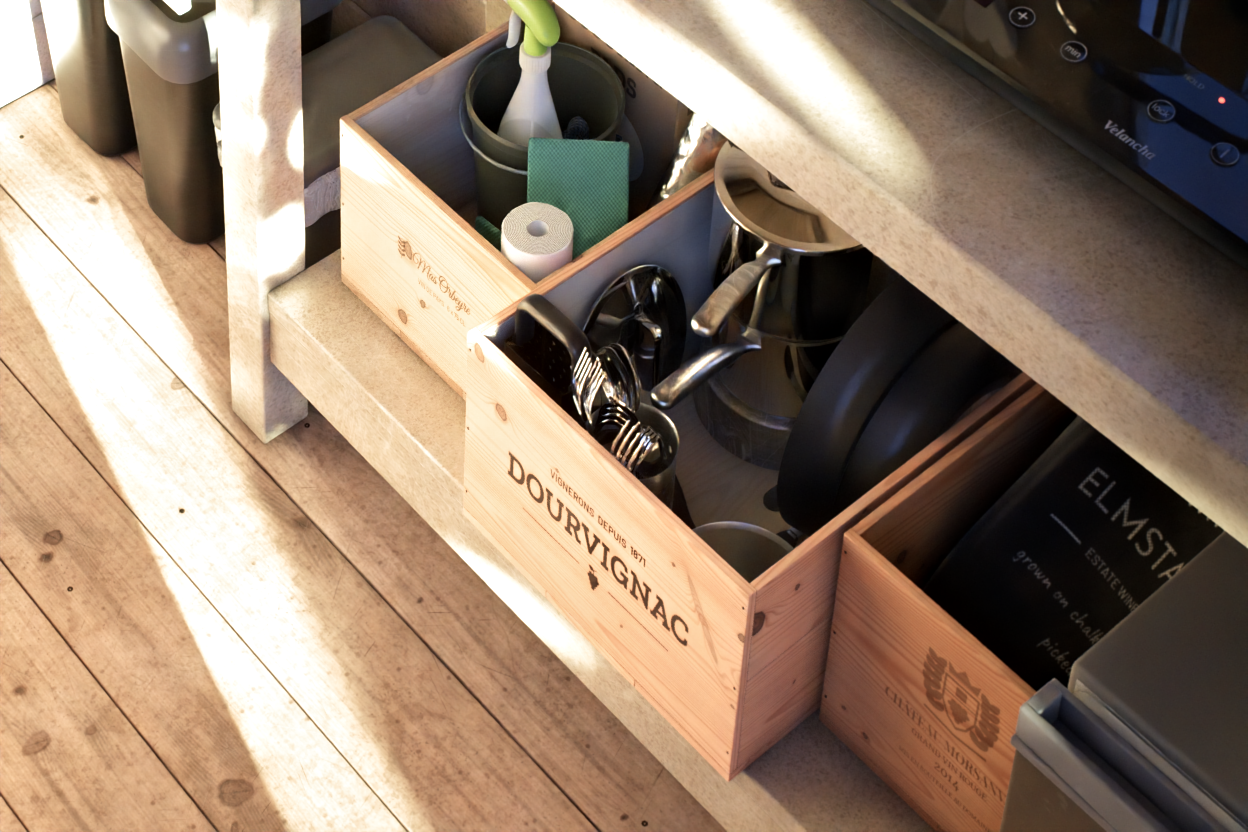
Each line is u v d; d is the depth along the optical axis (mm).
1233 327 1591
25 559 2751
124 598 2710
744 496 2516
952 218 1667
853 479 2313
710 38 1806
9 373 2951
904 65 1781
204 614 2693
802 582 2215
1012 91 1698
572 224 2584
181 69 2914
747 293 2342
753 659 2216
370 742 2572
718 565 2186
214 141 3014
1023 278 1626
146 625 2683
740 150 2489
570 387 2352
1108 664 1778
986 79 1725
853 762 2300
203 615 2692
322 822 2504
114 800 2528
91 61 3127
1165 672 1773
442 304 2600
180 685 2627
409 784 2535
